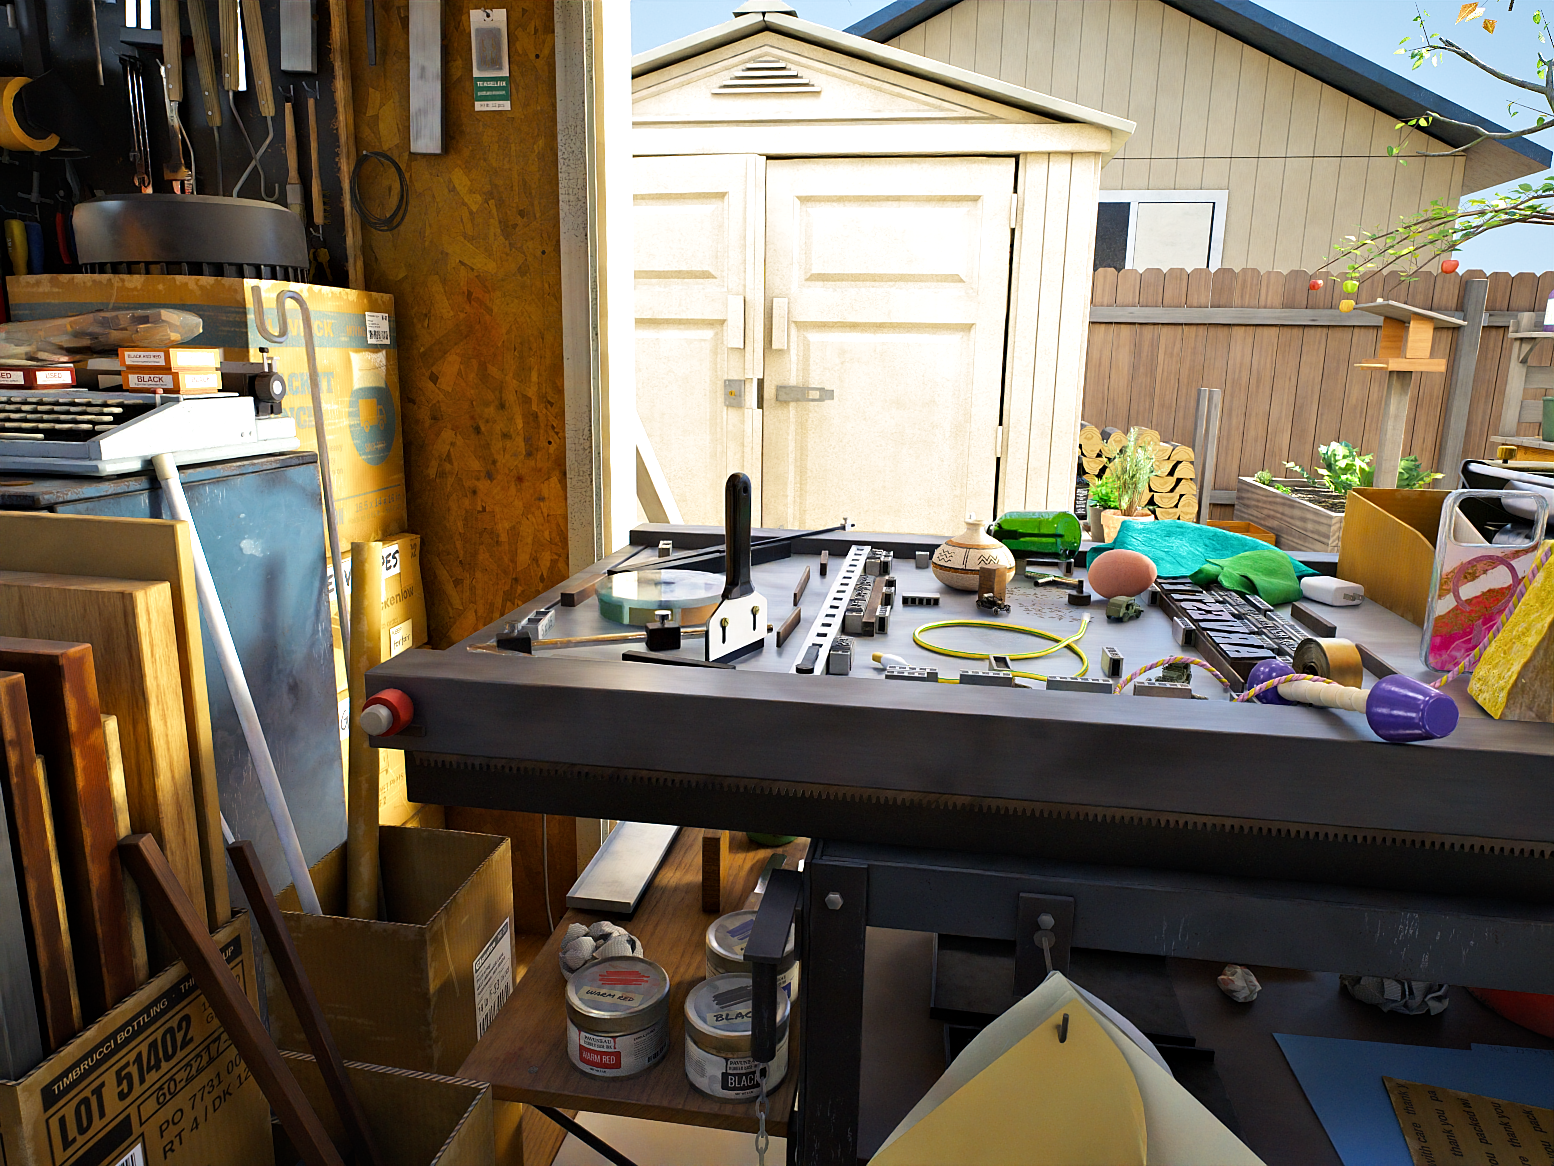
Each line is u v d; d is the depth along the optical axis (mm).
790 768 757
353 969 1061
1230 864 772
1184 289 6413
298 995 807
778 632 964
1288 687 782
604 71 1660
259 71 1666
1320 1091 925
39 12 1612
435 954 1060
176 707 719
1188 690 808
